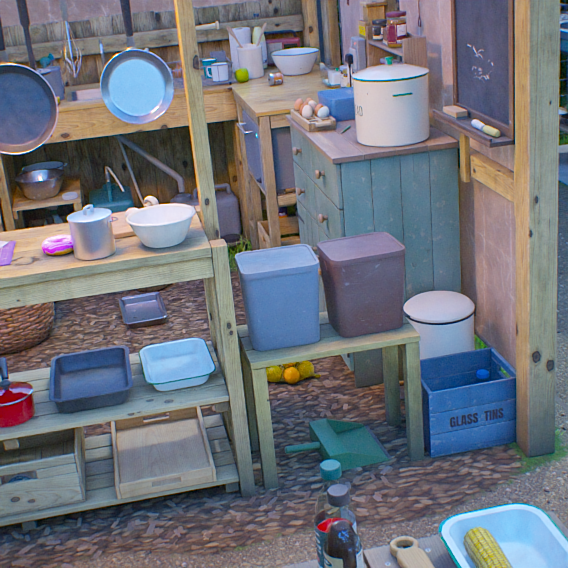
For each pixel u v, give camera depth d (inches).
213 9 212.65
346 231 137.43
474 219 141.75
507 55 113.19
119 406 116.60
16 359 166.45
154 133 219.02
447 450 126.50
